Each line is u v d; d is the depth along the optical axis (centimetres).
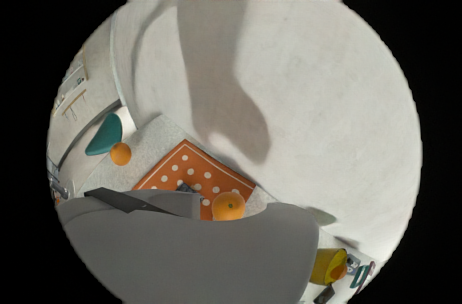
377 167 5.4
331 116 7.3
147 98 29.3
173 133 24.1
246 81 10.2
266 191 21.4
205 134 21.2
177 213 6.6
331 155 9.3
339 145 8.1
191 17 6.1
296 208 5.2
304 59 5.7
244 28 6.0
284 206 5.8
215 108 15.3
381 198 5.3
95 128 97.3
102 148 38.6
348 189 9.5
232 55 8.7
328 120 7.7
